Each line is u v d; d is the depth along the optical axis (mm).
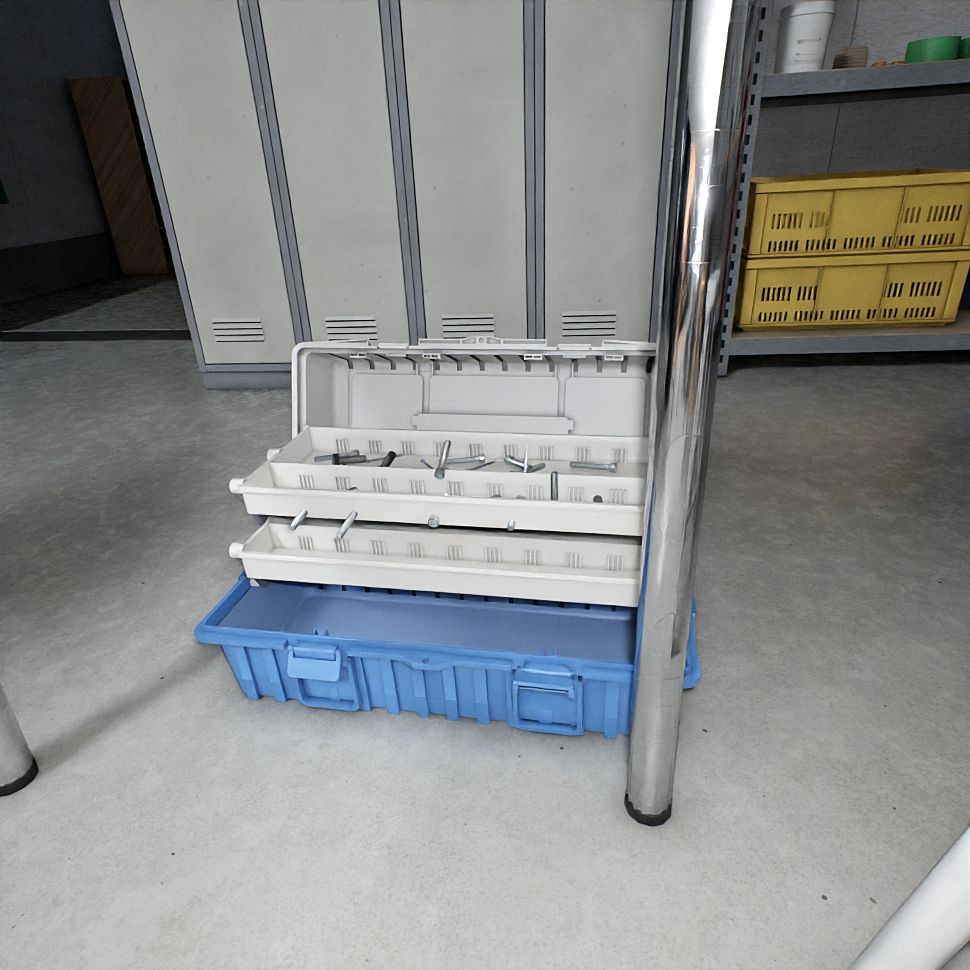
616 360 855
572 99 1507
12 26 3359
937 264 1715
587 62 1475
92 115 3731
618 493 735
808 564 982
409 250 1676
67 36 3724
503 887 566
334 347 916
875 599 901
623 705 682
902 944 419
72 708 778
